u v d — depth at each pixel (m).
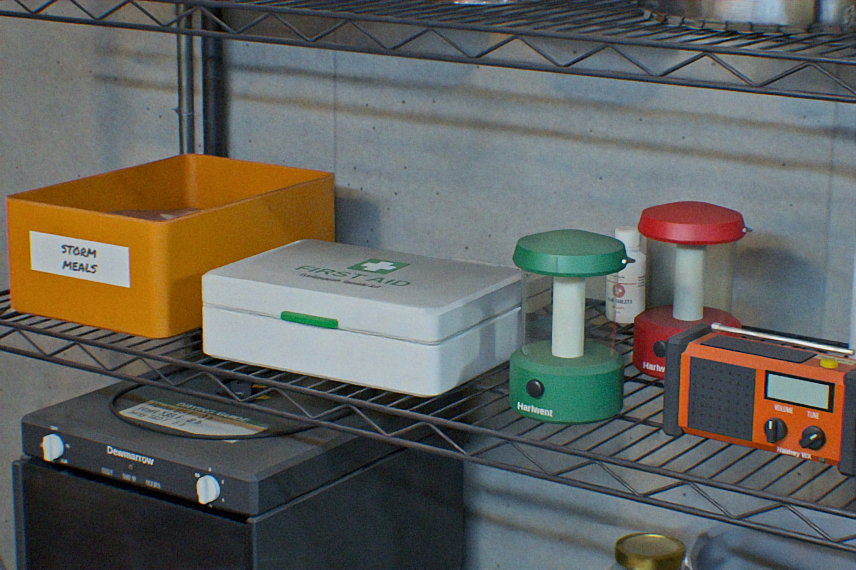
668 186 1.973
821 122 1.864
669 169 1.968
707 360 1.557
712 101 1.925
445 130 2.117
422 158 2.142
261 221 1.956
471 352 1.729
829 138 1.862
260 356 1.769
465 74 2.087
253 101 2.264
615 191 2.010
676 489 2.041
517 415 2.139
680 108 1.947
